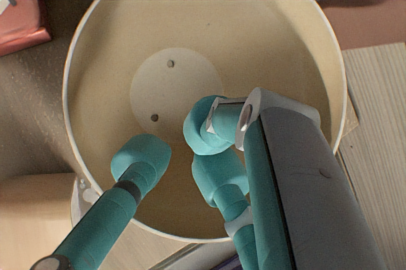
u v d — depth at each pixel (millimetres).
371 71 329
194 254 454
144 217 205
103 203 119
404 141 336
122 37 249
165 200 246
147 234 317
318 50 237
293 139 56
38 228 190
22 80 267
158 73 299
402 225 411
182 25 279
